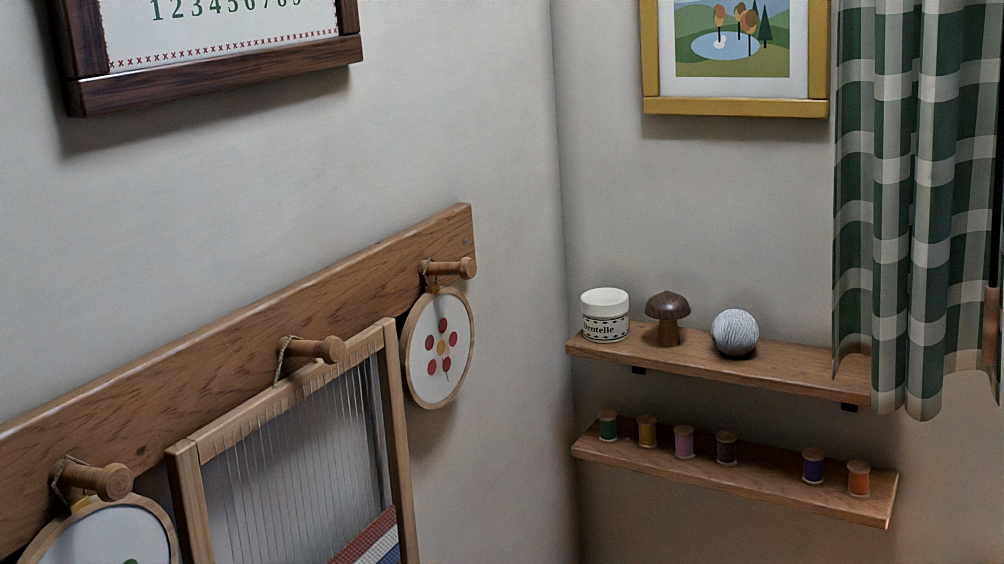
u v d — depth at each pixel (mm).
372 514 1036
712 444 1354
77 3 657
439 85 1107
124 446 716
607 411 1387
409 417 1090
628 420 1439
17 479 639
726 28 1211
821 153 1205
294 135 892
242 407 809
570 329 1468
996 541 1213
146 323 751
